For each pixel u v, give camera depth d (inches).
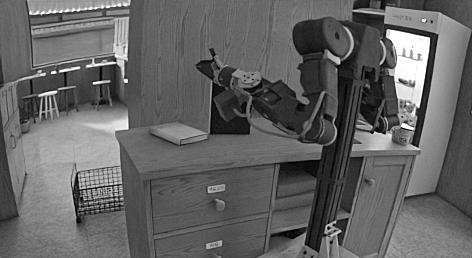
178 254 47.74
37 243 75.64
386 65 31.75
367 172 56.27
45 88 190.81
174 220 44.39
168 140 47.16
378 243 70.68
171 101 58.98
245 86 29.69
